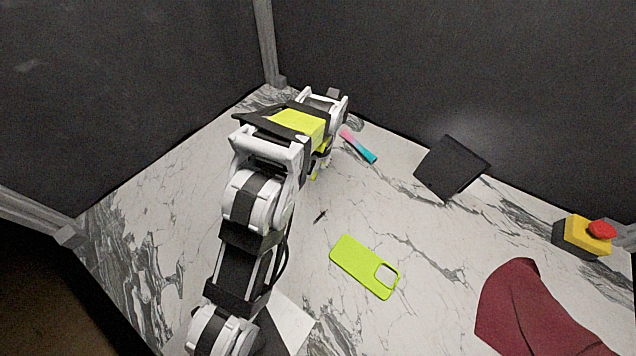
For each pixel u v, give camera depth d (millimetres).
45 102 421
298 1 624
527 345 415
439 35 488
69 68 422
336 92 444
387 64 603
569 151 492
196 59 617
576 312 448
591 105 425
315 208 575
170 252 513
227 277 292
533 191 593
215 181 621
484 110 531
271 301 451
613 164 461
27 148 436
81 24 412
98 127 507
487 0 415
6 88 378
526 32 407
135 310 449
